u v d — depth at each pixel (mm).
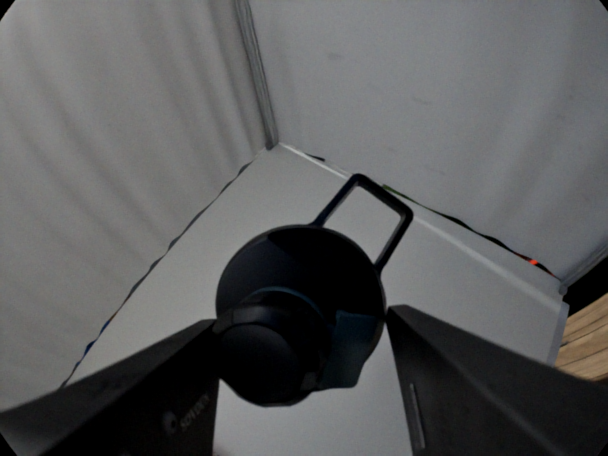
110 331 616
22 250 375
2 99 241
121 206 549
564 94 314
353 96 598
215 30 530
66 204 436
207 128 667
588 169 362
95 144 448
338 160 801
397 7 393
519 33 301
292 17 514
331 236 110
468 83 421
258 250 105
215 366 86
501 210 576
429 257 650
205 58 561
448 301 591
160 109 528
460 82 428
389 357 546
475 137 495
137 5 363
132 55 416
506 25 303
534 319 535
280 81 698
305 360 79
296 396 80
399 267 646
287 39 568
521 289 578
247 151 827
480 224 644
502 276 602
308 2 471
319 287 101
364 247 681
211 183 761
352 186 114
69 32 290
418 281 623
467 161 548
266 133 864
